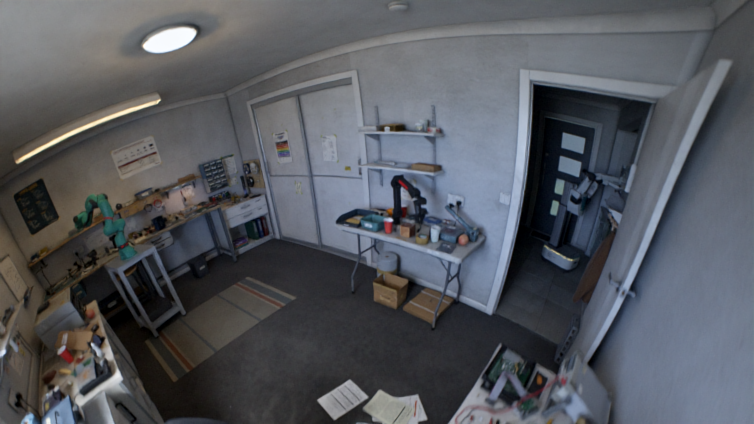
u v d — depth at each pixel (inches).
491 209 68.26
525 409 33.64
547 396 34.68
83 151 85.53
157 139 106.00
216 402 83.69
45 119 42.59
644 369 21.48
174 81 65.22
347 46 57.59
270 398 81.53
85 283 119.65
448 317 93.07
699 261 11.75
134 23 21.98
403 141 74.80
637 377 22.99
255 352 96.39
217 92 105.16
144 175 112.82
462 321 90.51
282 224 156.98
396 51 50.89
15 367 48.79
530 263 112.08
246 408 80.36
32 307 78.96
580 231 113.62
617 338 35.83
